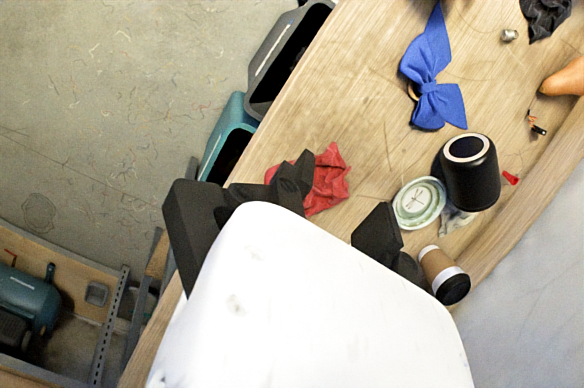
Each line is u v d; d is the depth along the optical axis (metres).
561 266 0.428
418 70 0.387
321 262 0.094
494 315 0.503
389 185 0.493
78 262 1.368
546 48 0.412
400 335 0.085
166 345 0.072
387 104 0.426
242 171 0.443
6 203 1.257
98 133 1.198
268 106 0.897
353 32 0.372
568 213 0.448
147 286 1.148
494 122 0.466
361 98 0.417
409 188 0.489
